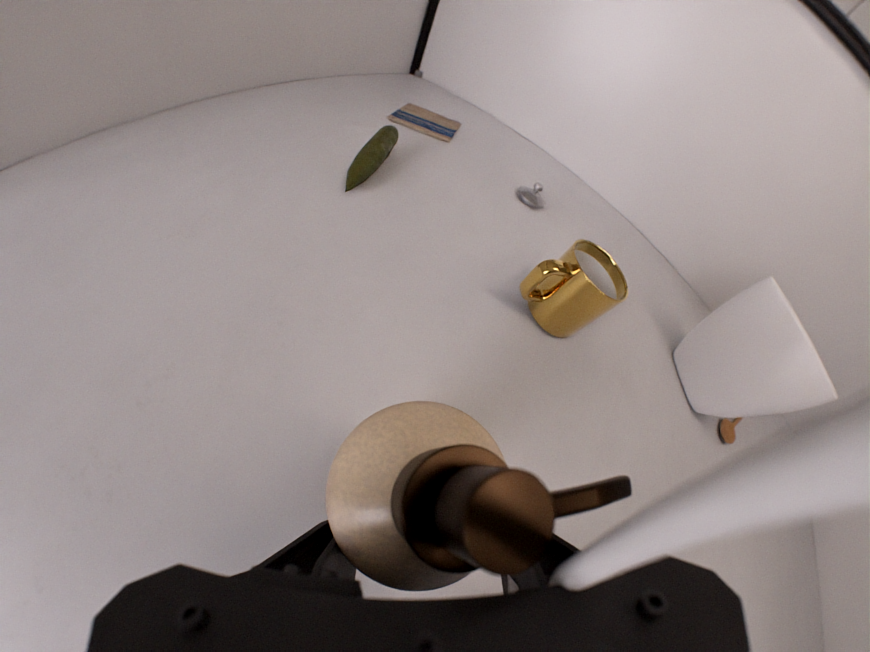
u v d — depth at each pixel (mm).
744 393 276
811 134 259
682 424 337
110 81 184
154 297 173
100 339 142
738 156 369
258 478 155
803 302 424
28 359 109
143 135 234
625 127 478
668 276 565
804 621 253
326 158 321
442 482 57
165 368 158
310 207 273
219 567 120
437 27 510
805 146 276
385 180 336
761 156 340
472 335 270
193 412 155
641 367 352
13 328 109
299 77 415
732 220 452
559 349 304
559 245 409
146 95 232
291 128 331
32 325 118
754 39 232
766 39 221
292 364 199
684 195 493
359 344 226
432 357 244
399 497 56
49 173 163
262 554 134
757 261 460
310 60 401
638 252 543
